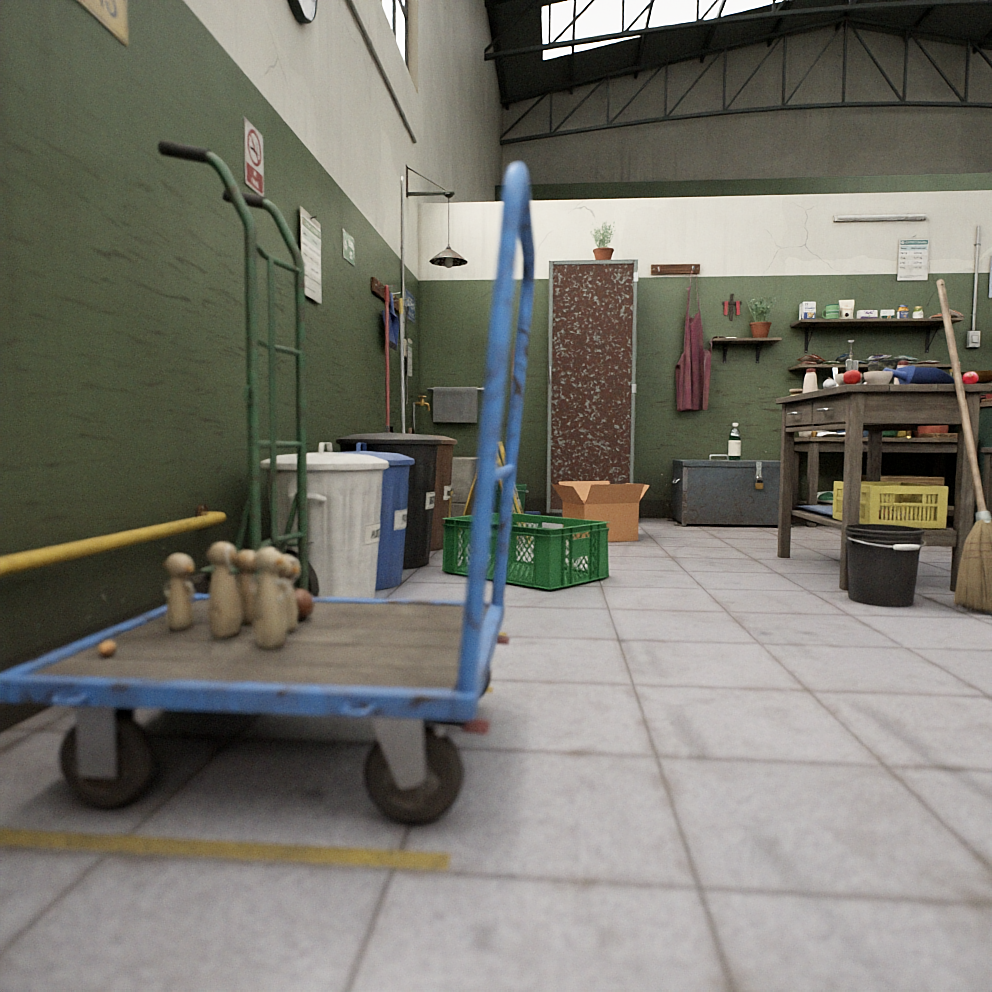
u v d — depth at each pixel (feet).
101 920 2.864
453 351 18.688
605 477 17.156
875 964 2.645
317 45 10.660
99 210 5.631
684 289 18.085
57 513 5.195
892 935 2.802
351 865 3.246
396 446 10.506
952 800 3.871
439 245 18.532
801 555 12.403
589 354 16.992
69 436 5.314
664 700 5.356
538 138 44.016
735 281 17.966
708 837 3.493
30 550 4.931
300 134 10.000
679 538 14.546
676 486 17.490
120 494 5.947
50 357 5.104
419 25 18.399
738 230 17.877
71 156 5.300
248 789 3.950
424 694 3.354
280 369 9.374
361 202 13.152
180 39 6.805
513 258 3.233
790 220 17.756
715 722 4.938
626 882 3.131
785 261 17.832
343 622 4.739
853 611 8.252
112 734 3.632
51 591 5.142
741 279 17.951
